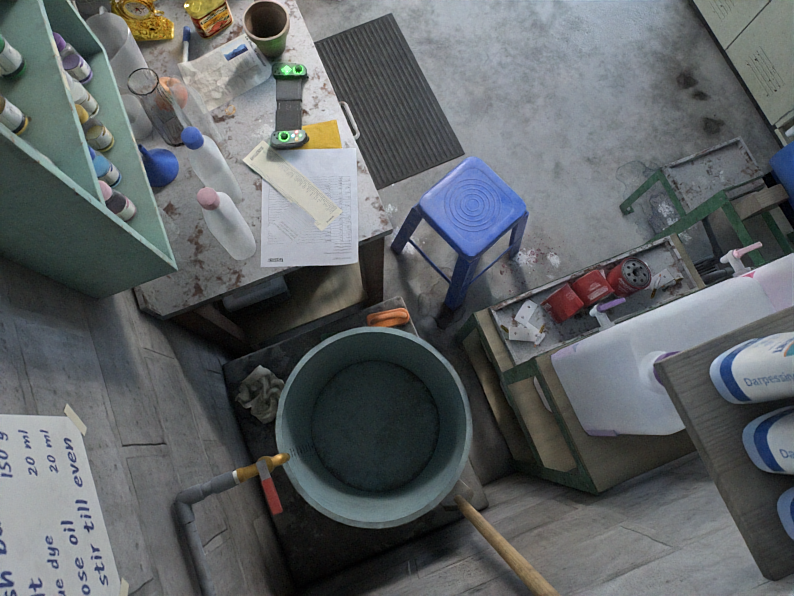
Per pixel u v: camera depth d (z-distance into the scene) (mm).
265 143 1346
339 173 1327
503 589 932
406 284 2155
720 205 1599
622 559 857
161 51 1411
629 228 2202
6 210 650
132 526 804
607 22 2421
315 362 1357
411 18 2433
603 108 2325
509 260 2174
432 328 2114
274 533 1561
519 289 2147
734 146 1914
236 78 1391
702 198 1871
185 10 1439
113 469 812
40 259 782
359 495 1491
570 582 850
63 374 777
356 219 1300
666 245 1714
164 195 1320
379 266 1594
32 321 752
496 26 2420
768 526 639
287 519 1565
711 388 675
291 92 1360
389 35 2408
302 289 1947
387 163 2265
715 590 661
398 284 2155
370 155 2275
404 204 2232
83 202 693
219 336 1637
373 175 2257
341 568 1536
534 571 839
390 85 2351
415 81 2352
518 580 945
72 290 904
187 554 949
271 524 1566
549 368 1280
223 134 1357
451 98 2341
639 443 1240
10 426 622
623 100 2333
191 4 1348
